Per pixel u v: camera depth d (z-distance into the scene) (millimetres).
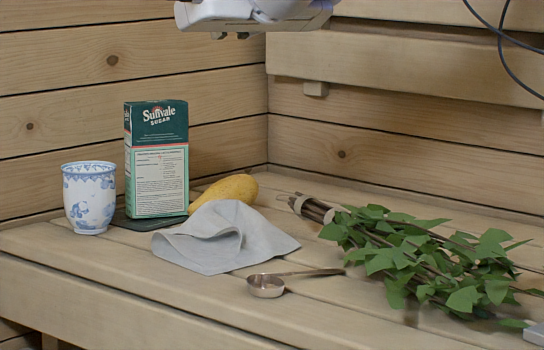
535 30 1730
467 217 1860
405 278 1367
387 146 2000
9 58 1747
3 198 1778
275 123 2163
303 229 1787
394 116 1980
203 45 2026
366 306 1447
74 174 1722
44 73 1796
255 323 1425
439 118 1920
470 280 1410
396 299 1366
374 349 1310
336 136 2071
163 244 1675
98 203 1734
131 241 1720
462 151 1900
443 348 1312
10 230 1775
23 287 1724
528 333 1329
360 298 1476
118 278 1586
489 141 1864
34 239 1728
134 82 1927
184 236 1686
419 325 1387
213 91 2060
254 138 2155
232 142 2115
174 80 1990
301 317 1407
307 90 2069
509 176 1849
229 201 1776
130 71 1918
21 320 1740
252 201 1859
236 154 2127
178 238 1664
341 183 2081
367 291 1503
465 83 1824
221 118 2085
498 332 1362
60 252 1668
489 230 1443
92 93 1868
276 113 2160
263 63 2145
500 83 1782
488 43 1837
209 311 1476
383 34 1968
